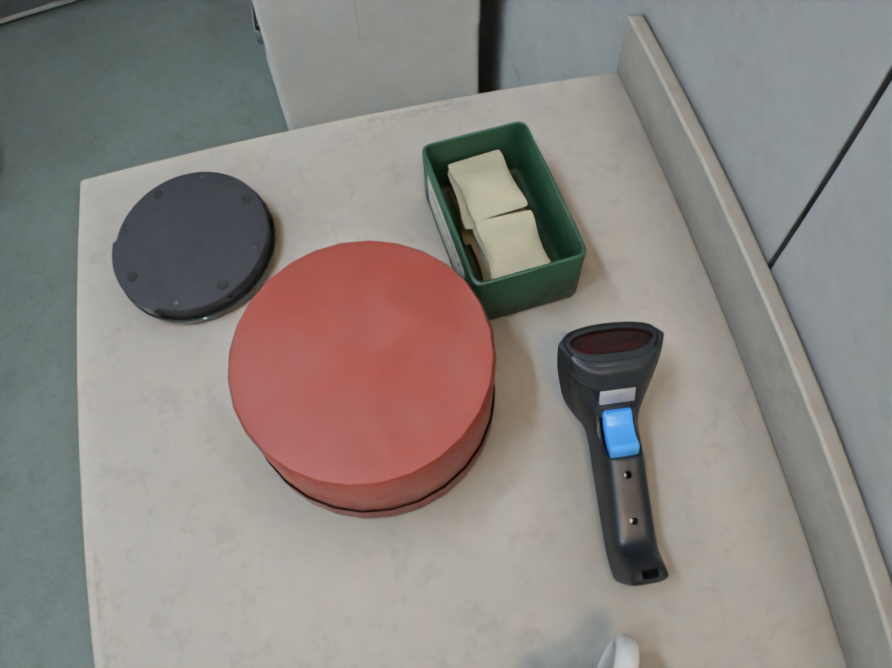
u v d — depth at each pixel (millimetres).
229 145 658
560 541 504
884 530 419
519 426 540
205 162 652
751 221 522
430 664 473
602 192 621
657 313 573
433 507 518
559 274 539
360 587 496
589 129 650
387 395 462
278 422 457
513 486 522
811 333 471
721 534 500
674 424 535
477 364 468
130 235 594
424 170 585
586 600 486
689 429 533
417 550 505
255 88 1853
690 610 480
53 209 1725
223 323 583
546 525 509
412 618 486
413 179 633
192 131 1803
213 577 501
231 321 584
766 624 472
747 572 488
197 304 566
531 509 514
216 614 490
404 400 460
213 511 521
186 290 571
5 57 1976
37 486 1435
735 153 522
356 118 665
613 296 580
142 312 591
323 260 504
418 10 1066
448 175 597
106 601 495
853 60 361
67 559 1371
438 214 579
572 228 537
